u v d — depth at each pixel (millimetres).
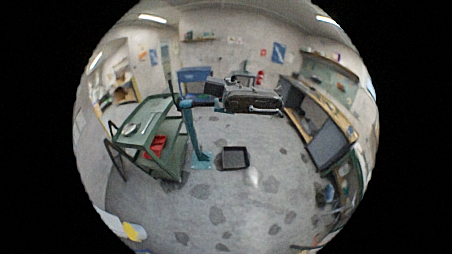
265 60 2024
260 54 1915
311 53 1277
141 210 633
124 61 1713
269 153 1470
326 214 477
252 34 1548
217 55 1945
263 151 1495
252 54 1931
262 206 893
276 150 1516
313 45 1182
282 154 1458
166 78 4404
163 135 950
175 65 3593
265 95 498
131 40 808
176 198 897
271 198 959
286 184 1082
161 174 971
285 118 2231
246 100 505
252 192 1033
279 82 2329
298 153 1469
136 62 1346
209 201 933
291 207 825
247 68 2204
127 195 691
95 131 561
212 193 1008
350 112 736
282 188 1045
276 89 546
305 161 1338
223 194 1009
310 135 1582
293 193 969
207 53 1888
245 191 1044
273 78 2382
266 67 2163
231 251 464
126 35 556
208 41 1670
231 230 684
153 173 955
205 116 2047
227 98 500
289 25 1163
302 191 964
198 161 1298
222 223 747
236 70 2039
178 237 530
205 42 1681
